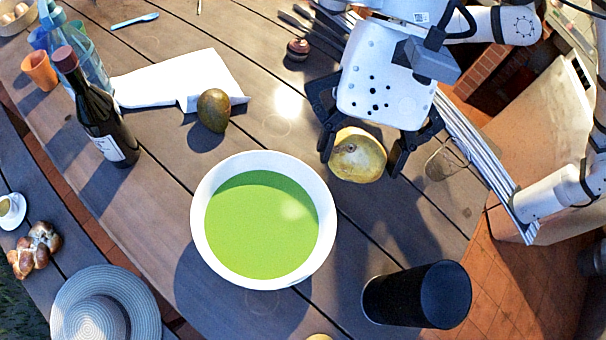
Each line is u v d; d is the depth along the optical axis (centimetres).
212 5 80.5
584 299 113.9
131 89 67.2
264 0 82.0
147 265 53.3
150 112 65.2
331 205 48.3
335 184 59.7
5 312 114.9
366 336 49.1
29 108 66.3
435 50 16.4
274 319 50.4
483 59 133.6
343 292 52.1
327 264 54.0
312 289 52.3
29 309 116.7
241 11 79.4
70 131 63.5
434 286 41.8
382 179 60.4
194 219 47.5
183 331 117.6
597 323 88.6
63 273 81.9
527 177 103.4
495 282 123.9
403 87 24.1
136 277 81.6
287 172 53.8
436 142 64.6
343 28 77.8
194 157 61.3
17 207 87.0
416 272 36.8
